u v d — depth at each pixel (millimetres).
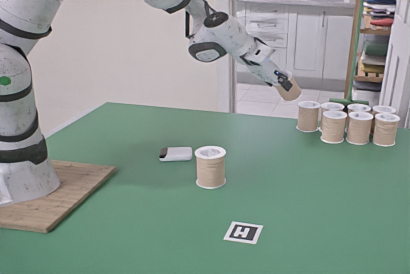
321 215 1025
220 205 1047
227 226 970
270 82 1380
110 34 1987
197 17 1286
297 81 4217
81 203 1031
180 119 1552
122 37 1984
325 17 3840
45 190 1031
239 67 4178
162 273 823
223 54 1250
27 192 1004
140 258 860
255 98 3909
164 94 2082
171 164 1232
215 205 1046
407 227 994
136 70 2048
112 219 977
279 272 839
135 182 1131
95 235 921
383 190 1145
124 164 1221
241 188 1125
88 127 1452
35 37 924
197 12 1266
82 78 2114
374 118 1471
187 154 1249
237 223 981
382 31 2881
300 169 1236
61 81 2140
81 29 1998
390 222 1010
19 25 877
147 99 2109
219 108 2053
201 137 1414
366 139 1417
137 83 2078
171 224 968
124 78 2077
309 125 1484
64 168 1158
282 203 1067
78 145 1322
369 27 2852
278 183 1157
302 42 3980
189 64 1992
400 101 2022
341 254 896
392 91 2370
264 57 1247
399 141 1449
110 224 959
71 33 2015
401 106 2032
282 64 4097
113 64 2053
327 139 1417
